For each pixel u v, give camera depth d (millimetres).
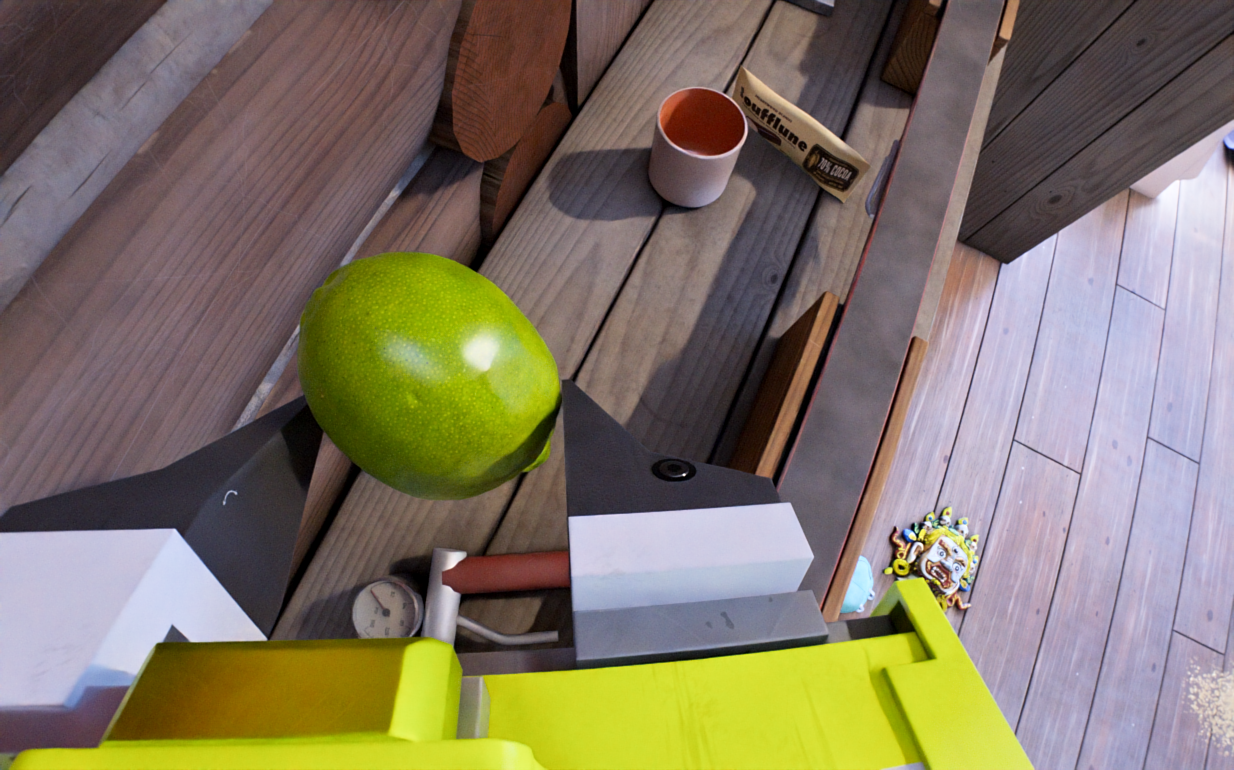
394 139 299
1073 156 1072
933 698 69
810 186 514
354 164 279
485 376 108
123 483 89
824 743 66
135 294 206
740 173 513
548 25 388
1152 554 1266
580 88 511
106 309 200
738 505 89
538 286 473
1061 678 1182
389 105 282
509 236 483
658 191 488
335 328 102
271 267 256
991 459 1307
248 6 212
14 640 61
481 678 63
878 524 1254
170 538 76
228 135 220
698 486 92
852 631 84
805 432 345
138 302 207
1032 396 1356
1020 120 1061
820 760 64
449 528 420
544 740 66
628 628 78
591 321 467
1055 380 1372
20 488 188
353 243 346
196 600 80
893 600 85
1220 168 1605
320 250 285
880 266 378
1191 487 1317
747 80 473
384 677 50
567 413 120
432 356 103
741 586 81
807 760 65
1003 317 1409
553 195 496
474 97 344
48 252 184
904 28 530
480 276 122
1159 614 1229
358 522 417
